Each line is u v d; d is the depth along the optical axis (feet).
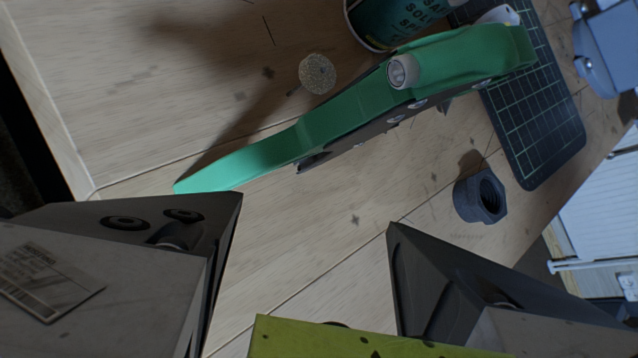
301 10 1.131
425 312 0.318
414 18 1.119
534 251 7.254
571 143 1.904
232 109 0.937
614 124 2.305
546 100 1.857
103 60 0.799
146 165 0.800
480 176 1.279
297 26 1.109
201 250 0.246
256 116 0.969
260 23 1.039
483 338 0.235
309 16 1.143
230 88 0.946
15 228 0.211
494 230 1.413
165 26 0.889
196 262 0.219
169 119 0.847
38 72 0.731
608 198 6.329
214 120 0.905
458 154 1.395
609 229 6.482
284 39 1.072
